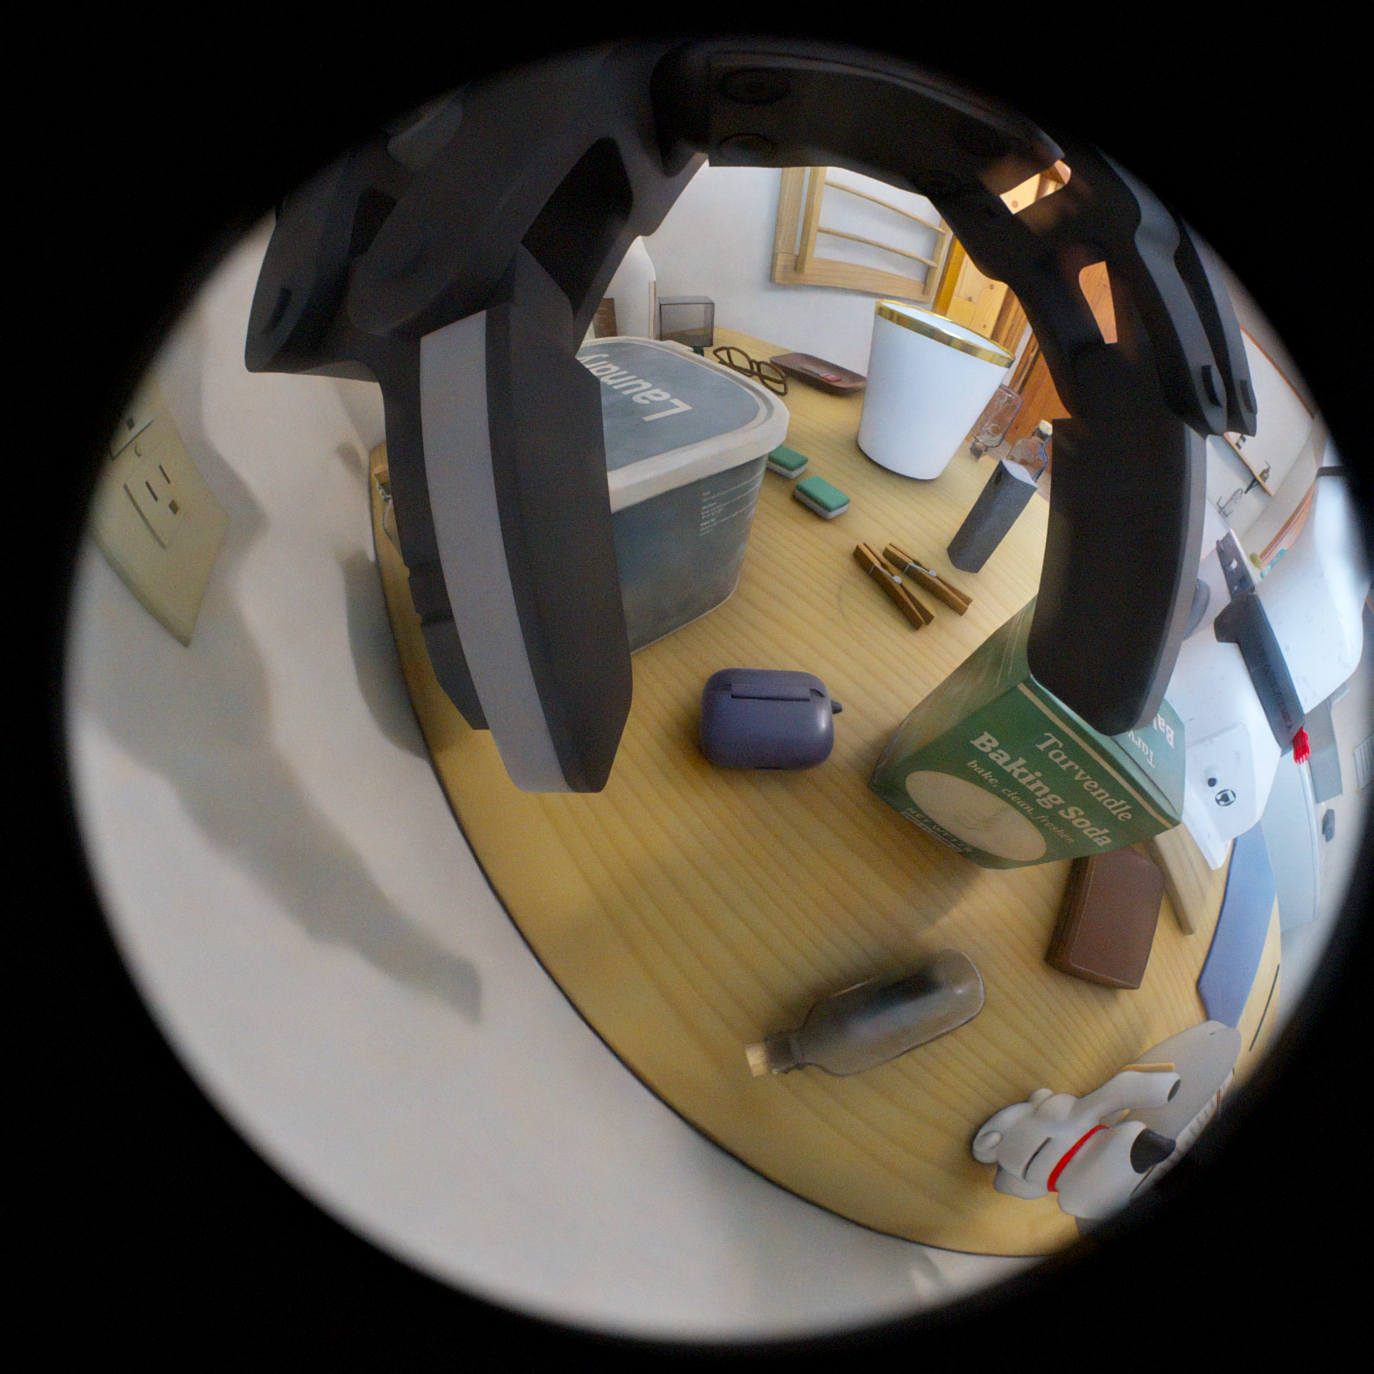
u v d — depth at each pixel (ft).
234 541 0.210
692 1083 0.397
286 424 0.371
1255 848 0.463
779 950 0.502
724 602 0.772
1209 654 0.475
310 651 0.359
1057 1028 0.393
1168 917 0.458
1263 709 0.297
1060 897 0.523
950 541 0.919
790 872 0.557
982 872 0.555
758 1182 0.290
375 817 0.349
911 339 0.644
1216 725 0.432
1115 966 0.392
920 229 1.528
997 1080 0.362
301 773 0.250
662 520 0.464
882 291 2.033
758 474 0.512
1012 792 0.369
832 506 0.870
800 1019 0.452
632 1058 0.411
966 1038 0.417
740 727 0.571
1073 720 0.256
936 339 0.603
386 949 0.228
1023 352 4.189
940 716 0.438
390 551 0.826
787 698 0.592
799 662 0.720
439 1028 0.210
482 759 0.604
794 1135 0.348
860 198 1.179
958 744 0.384
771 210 1.173
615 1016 0.442
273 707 0.241
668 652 0.715
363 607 0.622
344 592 0.546
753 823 0.589
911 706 0.692
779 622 0.758
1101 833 0.301
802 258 1.499
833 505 0.871
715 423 0.439
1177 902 0.452
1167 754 0.242
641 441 0.412
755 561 0.827
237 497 0.214
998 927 0.508
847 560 0.848
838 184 0.981
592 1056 0.378
